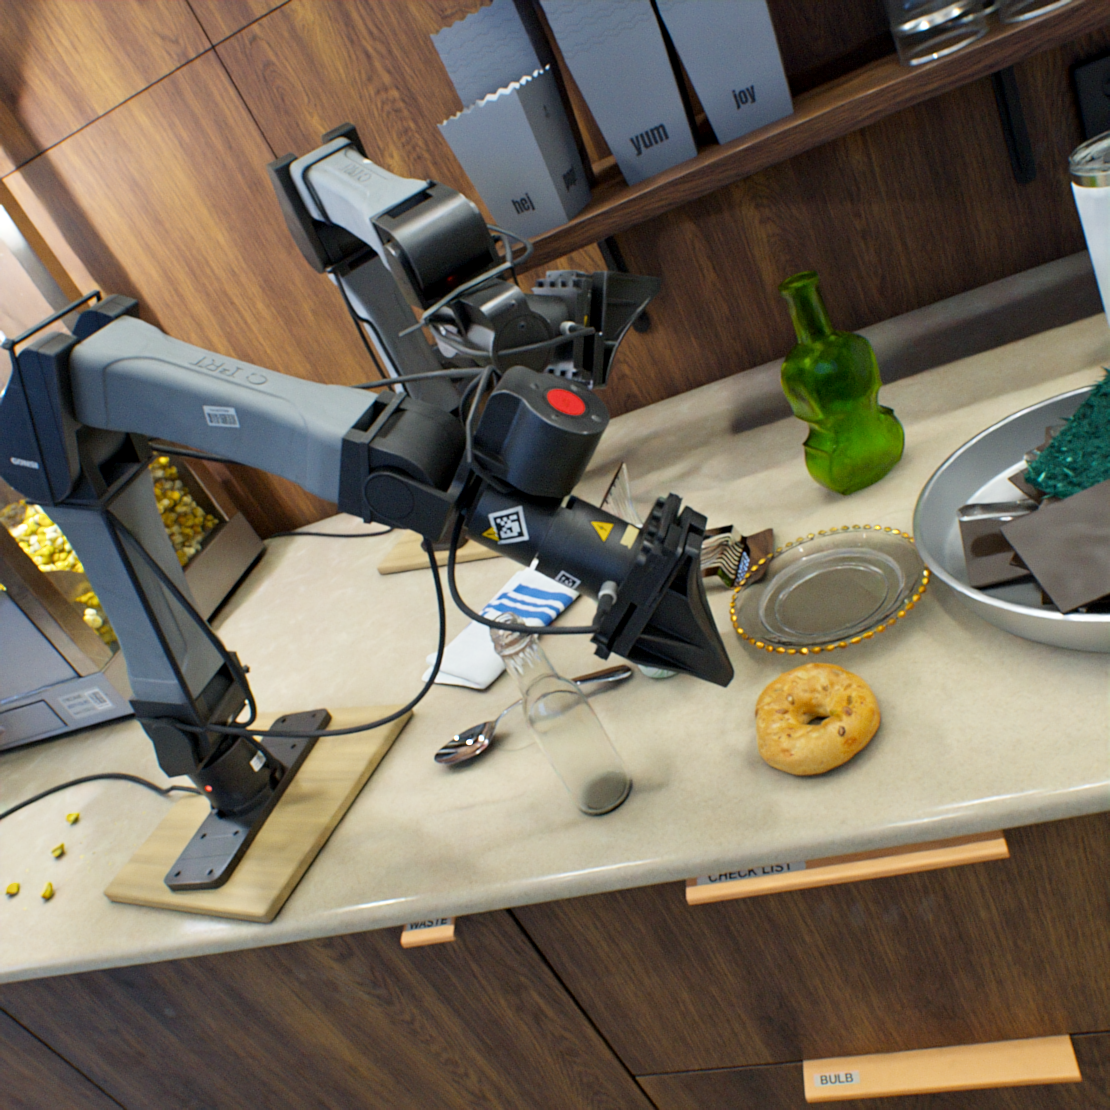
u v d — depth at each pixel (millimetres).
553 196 874
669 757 695
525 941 726
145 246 1259
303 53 1096
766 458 1006
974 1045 713
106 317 620
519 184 876
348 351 1298
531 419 544
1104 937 624
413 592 1114
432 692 912
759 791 632
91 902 871
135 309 639
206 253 1252
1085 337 926
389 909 697
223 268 1260
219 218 1222
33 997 910
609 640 612
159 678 754
